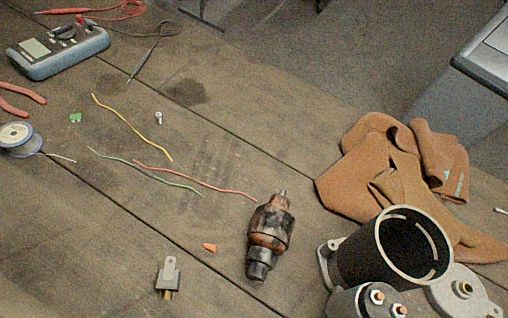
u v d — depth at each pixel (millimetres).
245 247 456
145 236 446
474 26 2685
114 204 466
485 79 1231
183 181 503
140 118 562
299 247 467
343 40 2324
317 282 441
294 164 550
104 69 618
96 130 535
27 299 384
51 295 390
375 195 497
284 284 434
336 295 381
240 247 455
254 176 526
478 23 2721
